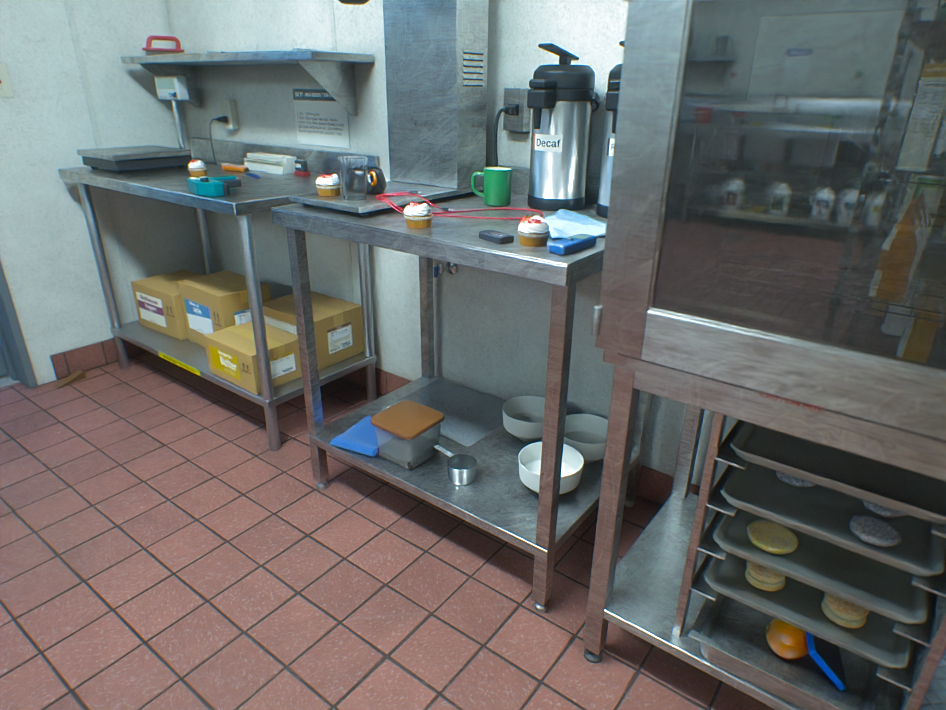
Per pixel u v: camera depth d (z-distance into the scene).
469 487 1.669
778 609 1.159
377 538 1.773
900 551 1.017
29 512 1.858
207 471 2.071
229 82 2.574
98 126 2.575
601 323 1.046
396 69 1.762
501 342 2.123
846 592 1.034
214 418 2.396
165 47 2.707
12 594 1.560
